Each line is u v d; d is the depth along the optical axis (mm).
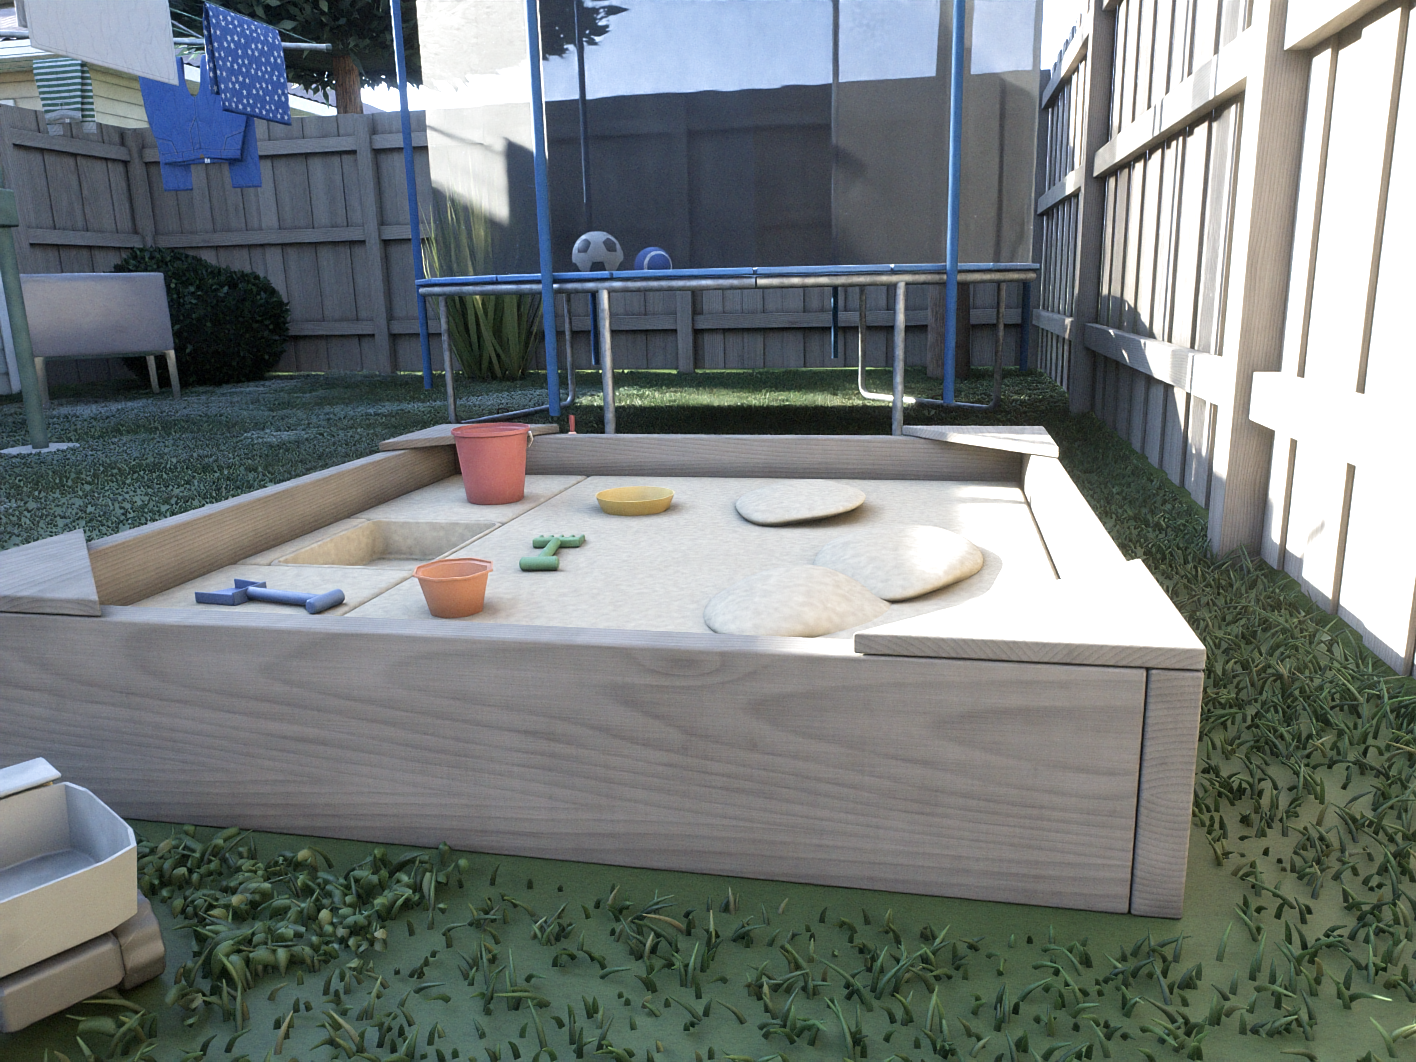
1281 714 1321
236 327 6569
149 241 7480
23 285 5329
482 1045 795
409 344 7358
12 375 6529
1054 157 5757
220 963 873
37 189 6642
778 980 846
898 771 949
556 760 1022
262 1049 797
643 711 989
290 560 1716
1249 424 1949
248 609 1419
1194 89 2423
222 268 6946
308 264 7363
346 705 1058
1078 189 4514
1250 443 1956
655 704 985
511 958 866
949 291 3100
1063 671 896
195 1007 839
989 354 6555
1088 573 1093
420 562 1934
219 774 1112
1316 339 1768
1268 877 991
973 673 913
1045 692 904
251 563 1672
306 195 7246
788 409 4723
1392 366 1472
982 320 6461
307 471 3432
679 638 988
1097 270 4074
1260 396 1878
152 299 5700
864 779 958
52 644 1119
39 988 772
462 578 1331
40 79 4513
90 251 7065
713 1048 786
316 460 3444
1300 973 850
